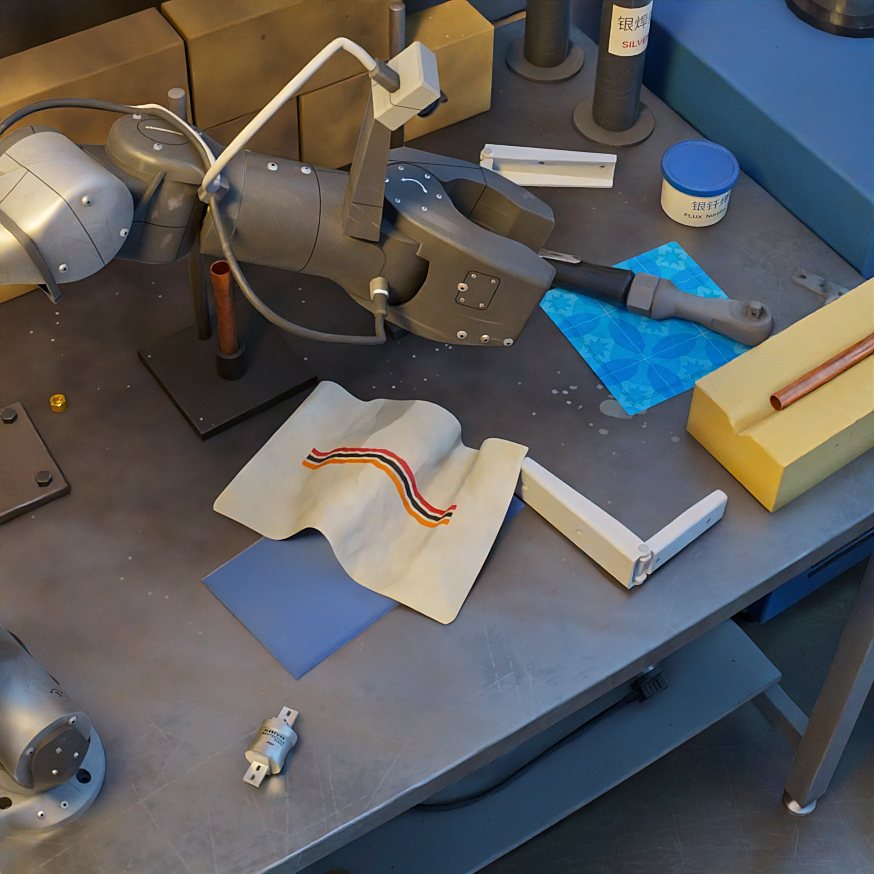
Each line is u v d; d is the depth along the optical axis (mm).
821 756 1827
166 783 1125
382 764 1147
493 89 1765
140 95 1443
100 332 1465
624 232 1598
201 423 1374
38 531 1292
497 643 1232
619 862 1886
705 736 2025
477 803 1774
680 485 1358
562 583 1277
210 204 890
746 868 1882
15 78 1386
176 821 1102
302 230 918
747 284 1548
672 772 1983
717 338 1490
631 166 1675
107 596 1247
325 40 1538
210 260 1544
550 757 1822
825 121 1650
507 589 1271
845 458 1371
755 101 1673
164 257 911
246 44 1484
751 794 1961
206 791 1122
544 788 1791
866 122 1652
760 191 1653
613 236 1593
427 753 1155
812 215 1651
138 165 882
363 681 1200
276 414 1401
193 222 916
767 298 1534
